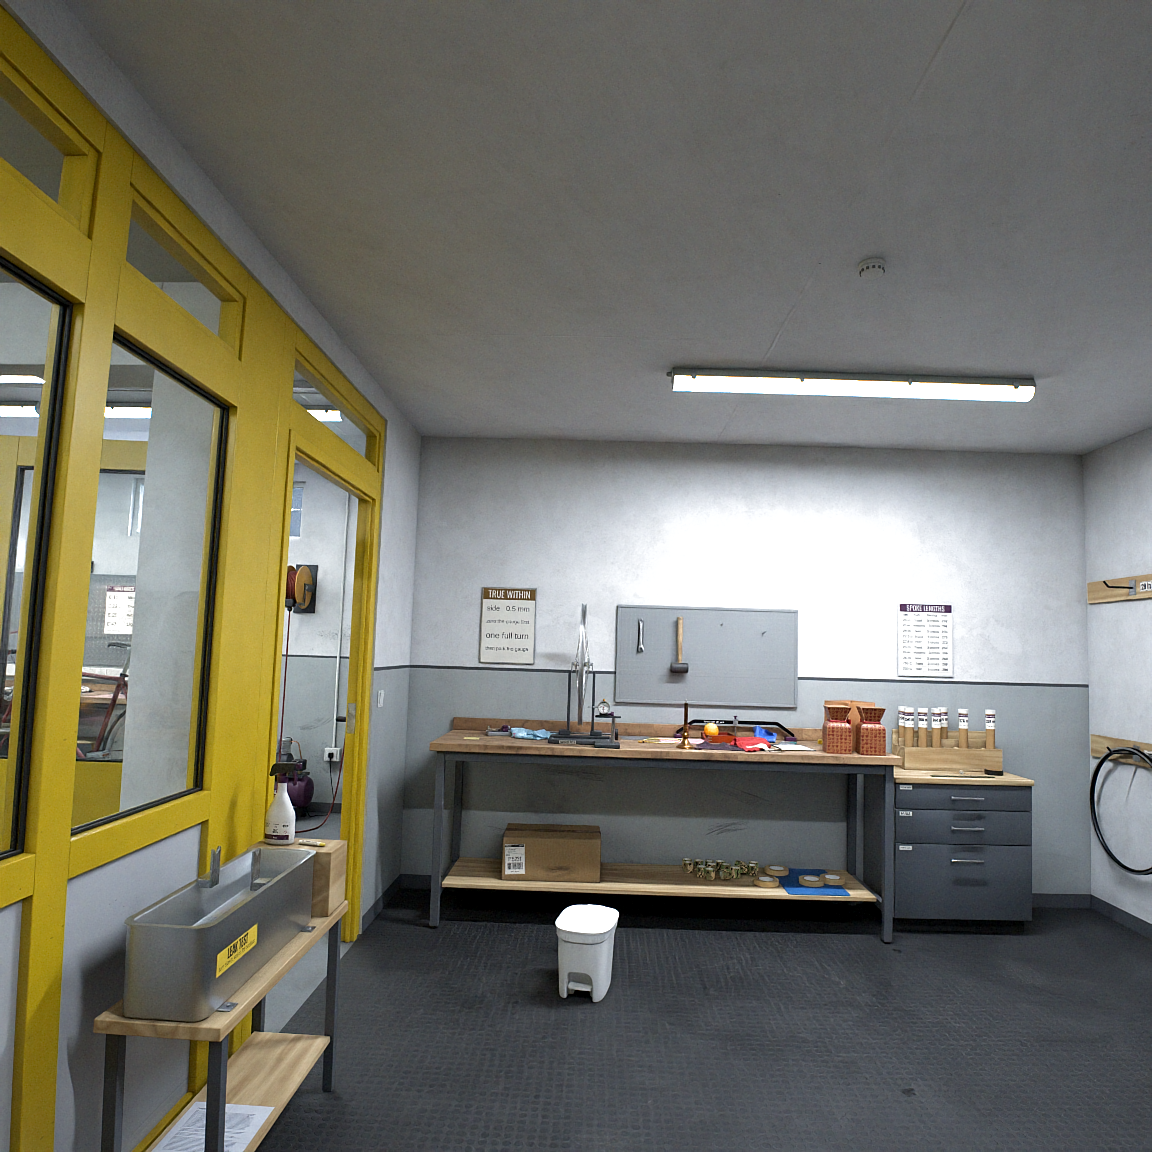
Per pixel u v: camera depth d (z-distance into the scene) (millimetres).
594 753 3680
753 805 4251
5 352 2330
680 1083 2382
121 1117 1589
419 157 1892
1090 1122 2186
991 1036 2712
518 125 1764
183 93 1672
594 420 4067
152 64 1583
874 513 4383
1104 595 4128
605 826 4257
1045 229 2104
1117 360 2996
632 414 3943
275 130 1797
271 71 1604
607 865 4139
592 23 1460
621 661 4321
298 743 5866
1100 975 3256
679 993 3031
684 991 3051
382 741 3837
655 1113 2218
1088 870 4183
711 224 2158
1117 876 3959
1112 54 1469
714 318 2773
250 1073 2058
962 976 3241
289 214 2162
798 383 3238
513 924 3748
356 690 3552
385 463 3752
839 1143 2090
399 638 4116
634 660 4336
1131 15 1372
